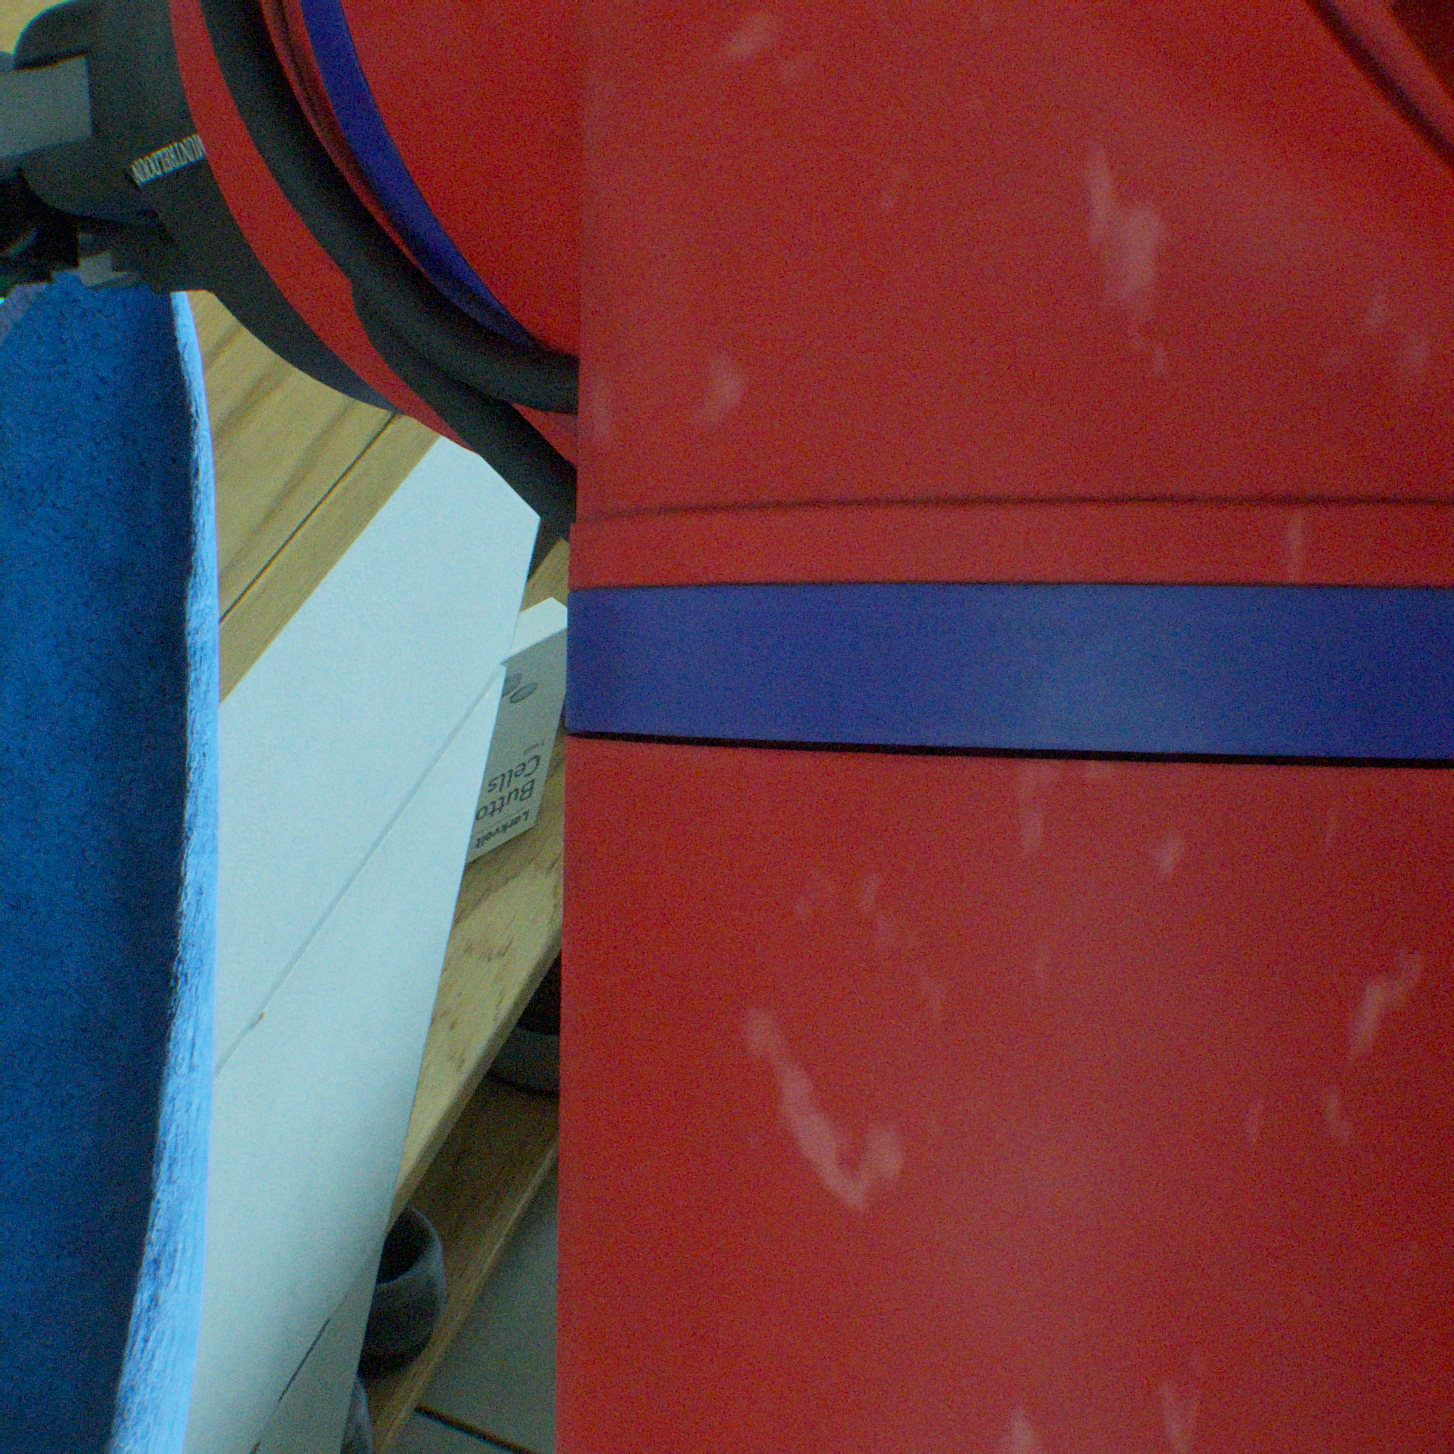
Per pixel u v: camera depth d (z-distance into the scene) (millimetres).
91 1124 529
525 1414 1802
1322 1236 165
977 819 171
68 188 356
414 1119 1316
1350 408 164
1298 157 162
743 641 182
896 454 175
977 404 172
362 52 245
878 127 175
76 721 499
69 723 499
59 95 360
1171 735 167
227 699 735
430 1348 1630
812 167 179
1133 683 167
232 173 289
